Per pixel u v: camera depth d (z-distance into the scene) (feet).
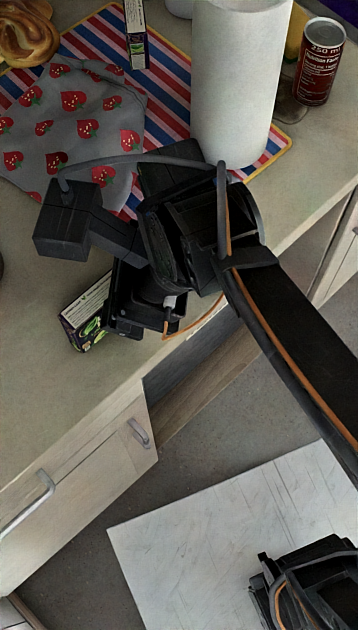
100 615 4.782
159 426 4.956
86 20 3.055
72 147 2.669
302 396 1.086
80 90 2.787
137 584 2.387
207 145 2.620
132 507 5.100
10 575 3.950
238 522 2.479
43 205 1.908
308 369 1.187
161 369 4.394
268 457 5.258
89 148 2.667
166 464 5.231
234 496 2.516
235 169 2.736
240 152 2.619
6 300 2.520
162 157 1.792
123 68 2.937
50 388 2.394
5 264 2.576
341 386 1.140
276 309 1.331
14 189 2.704
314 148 2.794
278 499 2.512
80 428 2.413
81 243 1.857
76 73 2.798
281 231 2.641
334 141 2.810
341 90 2.919
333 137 2.818
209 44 2.101
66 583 4.869
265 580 2.049
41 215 1.894
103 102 2.748
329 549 1.863
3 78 2.917
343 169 2.757
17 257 2.588
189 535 2.459
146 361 2.436
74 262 2.582
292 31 2.916
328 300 5.767
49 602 4.810
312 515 2.489
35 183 2.690
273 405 5.418
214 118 2.439
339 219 3.793
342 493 2.521
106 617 4.778
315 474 2.549
